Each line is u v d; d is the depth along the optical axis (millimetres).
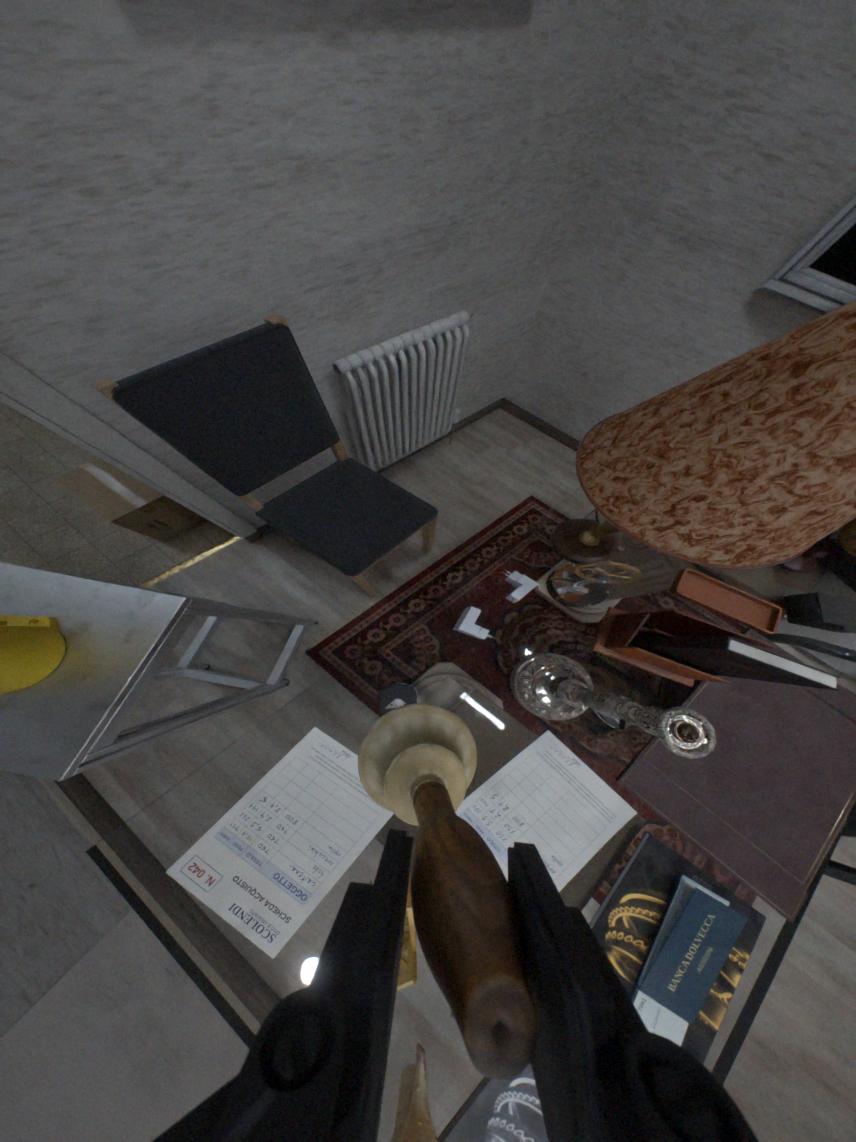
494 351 1331
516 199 825
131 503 1117
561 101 700
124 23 353
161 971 745
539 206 886
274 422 710
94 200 433
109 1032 626
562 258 1093
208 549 1326
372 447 1297
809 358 207
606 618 555
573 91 698
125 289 520
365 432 1076
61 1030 593
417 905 65
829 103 631
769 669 351
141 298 540
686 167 793
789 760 489
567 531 598
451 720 193
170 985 736
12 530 1291
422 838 83
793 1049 884
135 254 496
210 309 612
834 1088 860
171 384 528
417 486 1545
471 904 59
